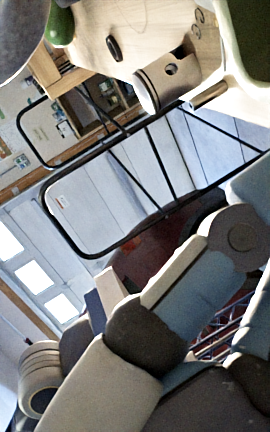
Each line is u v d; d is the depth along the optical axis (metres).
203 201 2.383
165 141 3.706
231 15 0.127
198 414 0.062
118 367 0.068
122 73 0.533
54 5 0.584
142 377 0.067
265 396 0.062
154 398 0.067
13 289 4.035
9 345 4.524
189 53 0.296
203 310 0.070
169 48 0.327
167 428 0.063
